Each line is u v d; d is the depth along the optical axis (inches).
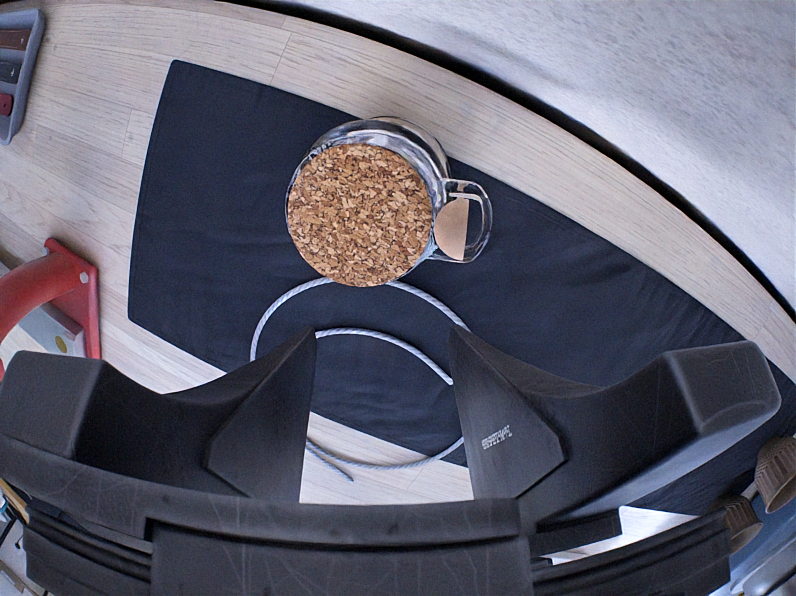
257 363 3.82
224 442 2.41
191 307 11.81
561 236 9.94
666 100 3.61
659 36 2.26
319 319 11.58
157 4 7.69
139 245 11.03
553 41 4.06
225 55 8.51
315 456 13.97
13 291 7.95
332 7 7.59
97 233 11.03
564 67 4.97
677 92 3.15
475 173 9.48
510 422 3.25
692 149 4.70
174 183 10.10
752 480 14.26
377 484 14.65
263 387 3.31
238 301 11.57
